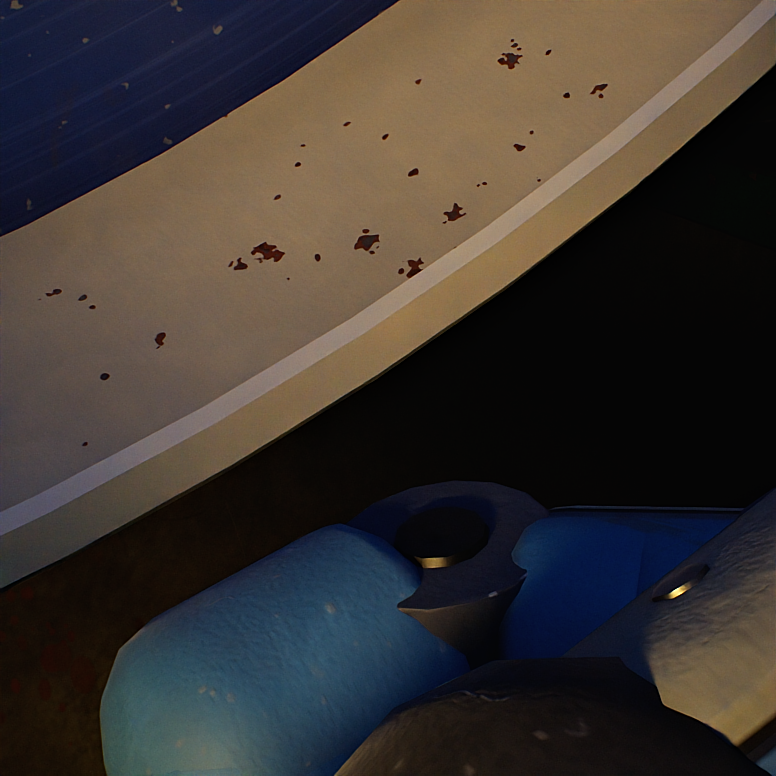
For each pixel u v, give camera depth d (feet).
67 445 1.712
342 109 2.047
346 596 0.265
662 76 1.970
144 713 0.255
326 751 0.255
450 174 1.941
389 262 1.862
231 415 1.743
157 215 1.962
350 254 1.879
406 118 2.015
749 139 5.535
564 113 1.970
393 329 1.827
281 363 1.776
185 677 0.254
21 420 1.740
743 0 2.009
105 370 1.789
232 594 0.267
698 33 1.999
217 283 1.871
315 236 1.906
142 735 0.255
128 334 1.828
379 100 2.045
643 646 0.167
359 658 0.260
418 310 1.838
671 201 5.640
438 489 0.295
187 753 0.251
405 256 1.864
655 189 5.690
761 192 5.263
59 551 1.680
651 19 2.031
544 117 1.972
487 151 1.954
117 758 0.260
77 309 1.861
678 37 2.003
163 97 1.993
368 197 1.937
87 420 1.736
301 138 2.023
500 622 0.268
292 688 0.254
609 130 1.937
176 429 1.724
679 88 1.957
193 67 2.001
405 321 1.833
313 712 0.255
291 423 1.792
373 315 1.816
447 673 0.267
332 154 1.996
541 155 1.933
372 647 0.261
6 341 1.829
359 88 2.066
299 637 0.259
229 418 1.742
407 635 0.264
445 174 1.942
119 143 1.981
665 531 0.271
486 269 1.874
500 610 0.267
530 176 1.915
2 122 1.888
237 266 1.888
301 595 0.265
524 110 1.986
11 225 1.939
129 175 1.996
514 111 1.988
